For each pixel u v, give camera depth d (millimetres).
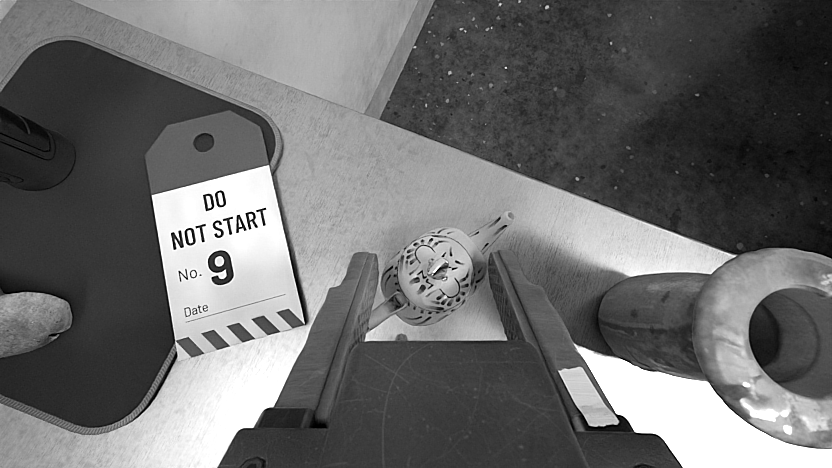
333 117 237
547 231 224
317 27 619
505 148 1200
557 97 1238
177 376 206
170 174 223
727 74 1259
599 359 210
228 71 243
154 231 218
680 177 1187
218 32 420
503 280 146
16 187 220
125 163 226
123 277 213
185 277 211
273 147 229
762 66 1265
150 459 198
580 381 94
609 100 1237
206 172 223
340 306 131
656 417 204
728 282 128
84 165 226
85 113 232
